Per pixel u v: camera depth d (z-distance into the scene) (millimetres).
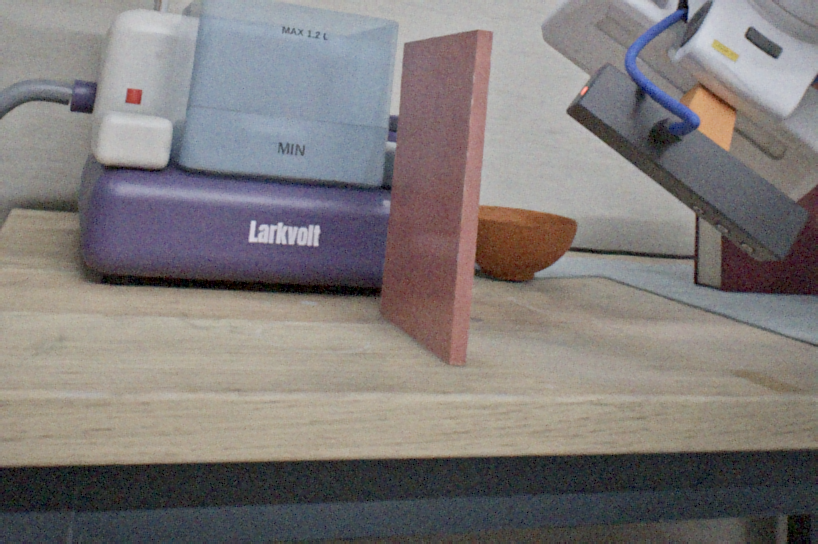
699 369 476
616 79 426
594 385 416
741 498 457
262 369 380
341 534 380
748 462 461
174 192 529
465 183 440
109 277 527
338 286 574
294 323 477
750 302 745
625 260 987
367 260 564
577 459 426
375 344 449
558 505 419
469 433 374
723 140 424
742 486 458
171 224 523
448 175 459
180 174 544
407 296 488
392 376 392
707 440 417
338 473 383
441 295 444
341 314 515
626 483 434
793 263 830
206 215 531
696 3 482
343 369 395
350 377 383
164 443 330
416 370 407
